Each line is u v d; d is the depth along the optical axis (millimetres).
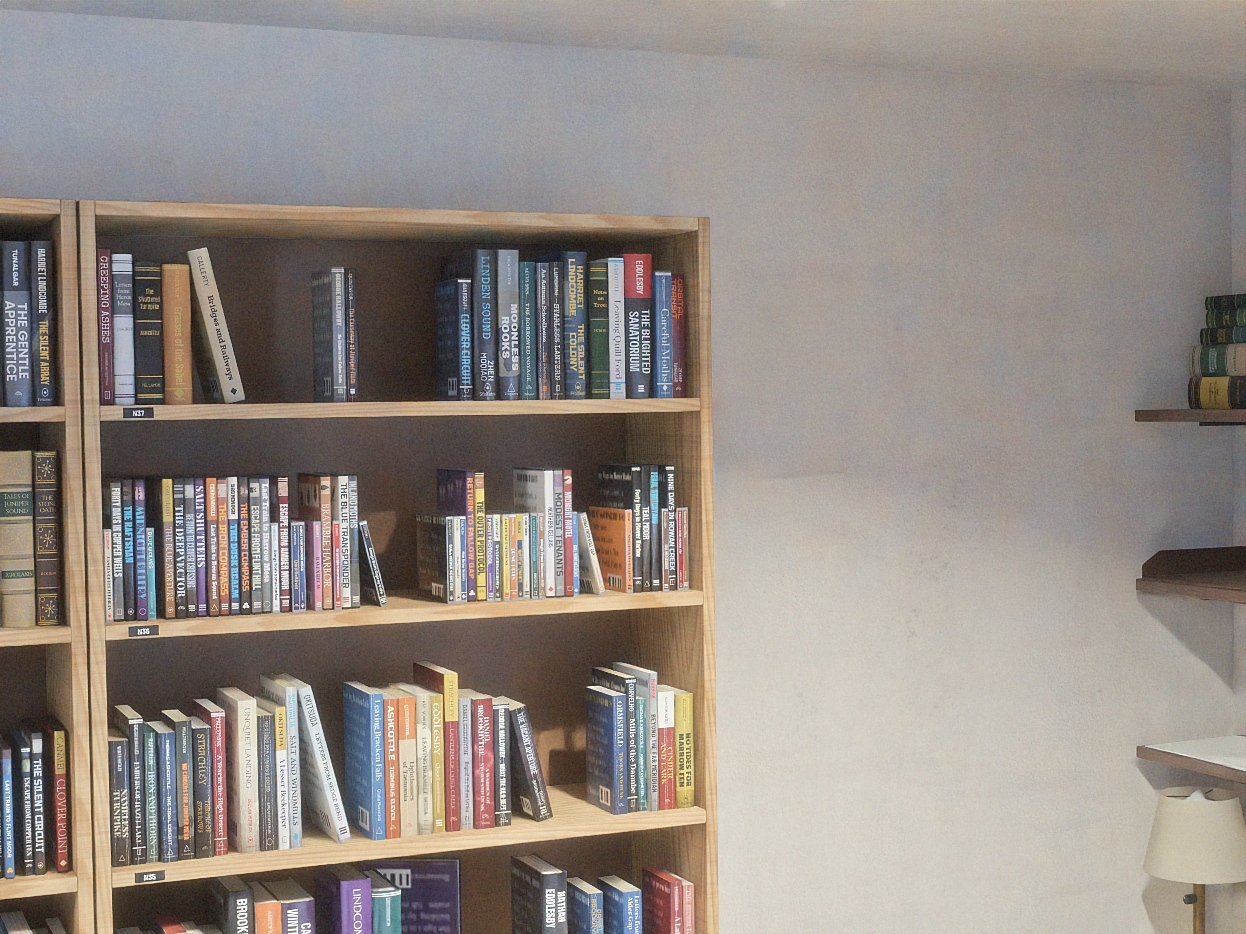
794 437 3283
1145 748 3529
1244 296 3314
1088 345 3523
